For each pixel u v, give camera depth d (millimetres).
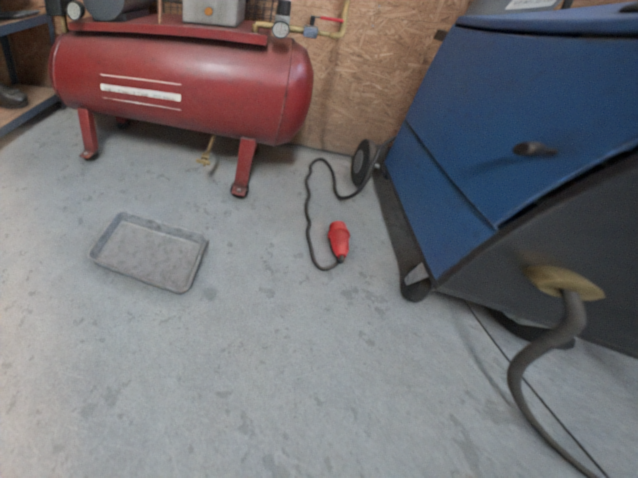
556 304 488
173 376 564
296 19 1054
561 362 613
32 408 507
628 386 600
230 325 664
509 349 618
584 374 603
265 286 755
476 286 521
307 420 498
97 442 470
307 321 663
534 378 583
